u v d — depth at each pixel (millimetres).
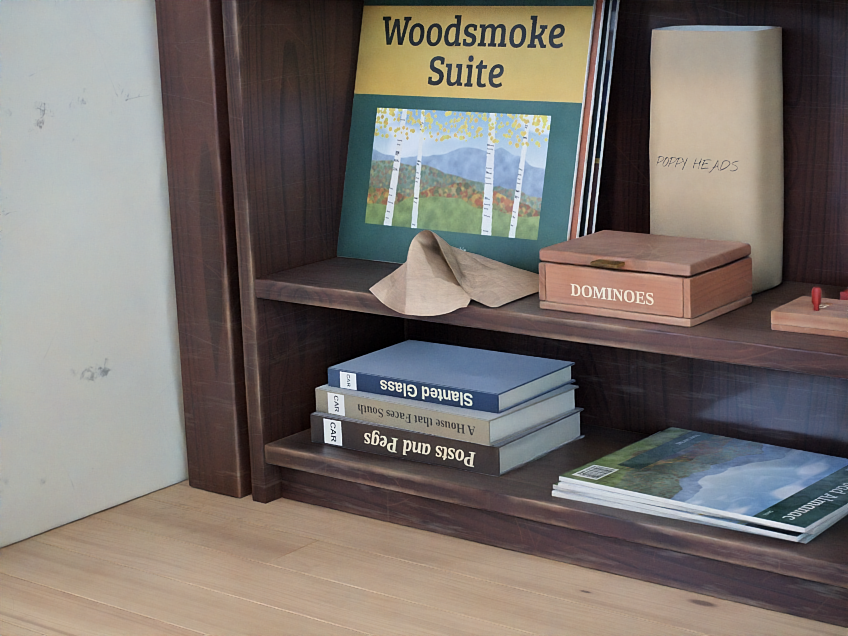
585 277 1714
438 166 1975
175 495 2061
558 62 1884
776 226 1788
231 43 1907
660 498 1710
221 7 1927
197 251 1997
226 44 1912
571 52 1874
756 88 1734
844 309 1623
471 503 1828
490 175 1932
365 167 2039
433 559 1825
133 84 1981
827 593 1618
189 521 1970
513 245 1910
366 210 2036
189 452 2071
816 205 1804
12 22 1842
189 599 1743
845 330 1591
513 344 2079
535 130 1898
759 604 1665
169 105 1979
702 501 1694
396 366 1987
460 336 2126
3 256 1865
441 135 1975
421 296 1800
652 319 1676
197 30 1929
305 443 1999
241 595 1748
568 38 1877
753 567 1634
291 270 1994
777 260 1798
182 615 1704
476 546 1858
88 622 1696
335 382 1990
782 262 1811
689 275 1644
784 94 1802
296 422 2041
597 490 1754
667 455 1839
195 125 1960
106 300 1984
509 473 1865
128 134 1983
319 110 2015
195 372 2038
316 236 2034
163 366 2063
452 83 1968
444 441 1887
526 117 1906
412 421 1910
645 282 1673
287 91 1970
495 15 1936
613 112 1932
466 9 1961
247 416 2005
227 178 1962
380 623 1666
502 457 1860
